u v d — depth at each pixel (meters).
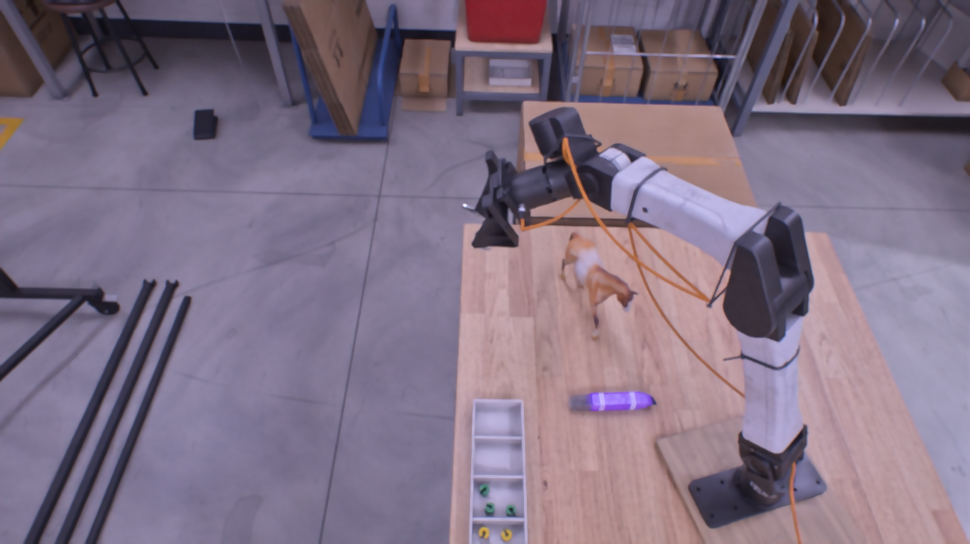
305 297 2.273
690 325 1.147
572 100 2.863
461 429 1.004
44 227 2.448
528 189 0.887
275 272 2.342
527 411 1.027
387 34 2.834
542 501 0.935
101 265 2.337
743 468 0.931
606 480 0.959
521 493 0.939
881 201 2.691
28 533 1.714
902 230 2.584
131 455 1.883
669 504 0.939
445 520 1.790
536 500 0.936
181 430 1.938
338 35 2.679
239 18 3.231
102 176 2.638
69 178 2.624
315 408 1.997
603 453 0.986
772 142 2.923
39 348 2.106
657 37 2.946
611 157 0.805
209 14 3.216
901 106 2.880
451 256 2.419
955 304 2.347
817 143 2.928
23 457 1.871
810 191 2.718
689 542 0.905
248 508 1.795
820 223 2.596
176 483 1.834
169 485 1.830
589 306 1.167
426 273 2.362
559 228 1.292
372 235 2.476
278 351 2.126
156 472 1.853
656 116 1.526
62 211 2.504
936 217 2.639
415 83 2.997
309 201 2.584
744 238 0.670
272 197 2.592
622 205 0.792
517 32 2.682
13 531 1.739
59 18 3.137
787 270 0.714
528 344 1.110
